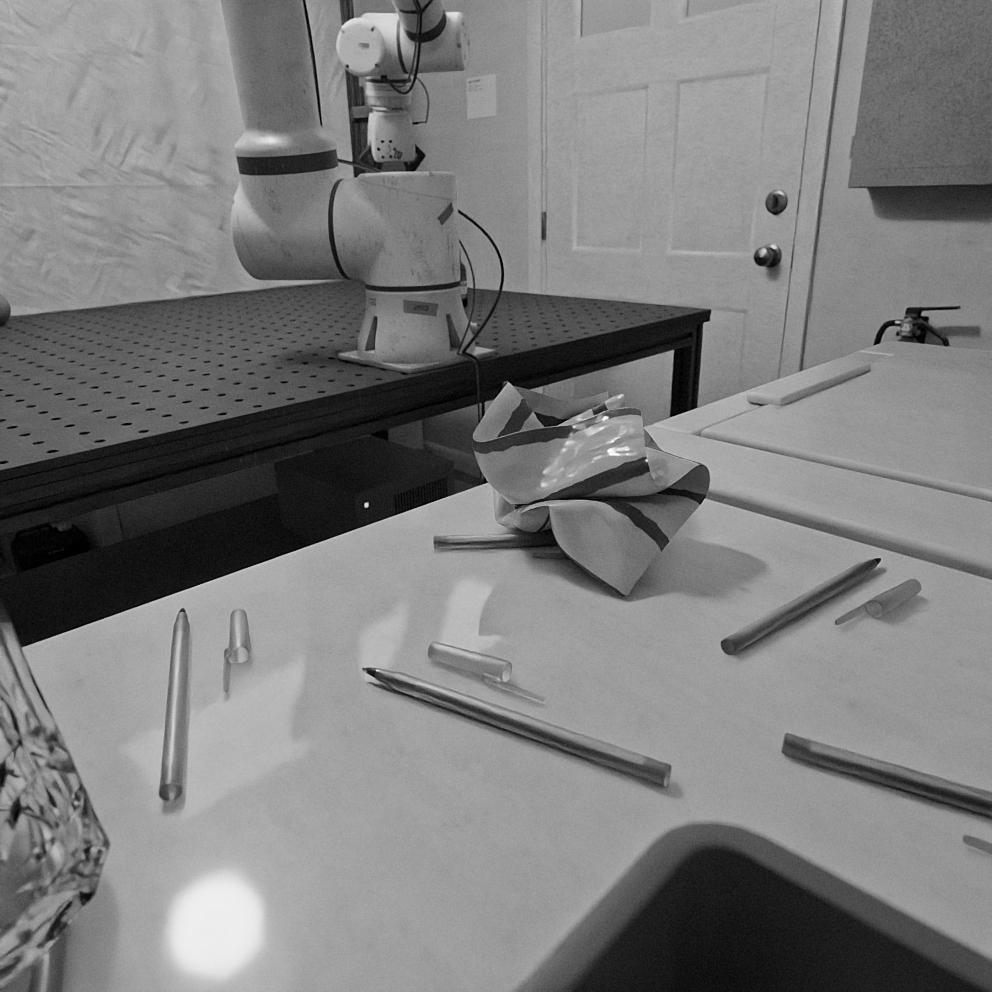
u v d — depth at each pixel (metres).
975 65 1.607
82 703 0.342
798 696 0.335
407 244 1.190
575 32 2.403
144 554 2.099
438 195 1.183
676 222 2.334
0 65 1.793
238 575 0.456
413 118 3.025
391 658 0.370
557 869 0.252
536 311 1.819
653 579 0.439
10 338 1.626
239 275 2.327
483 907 0.240
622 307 1.848
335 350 1.412
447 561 0.467
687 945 0.162
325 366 1.282
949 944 0.132
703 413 0.762
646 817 0.273
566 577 0.444
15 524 0.849
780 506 0.541
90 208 1.987
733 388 2.345
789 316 2.136
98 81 1.939
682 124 2.236
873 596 0.415
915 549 0.480
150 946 0.230
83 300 2.027
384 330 1.237
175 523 2.493
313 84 1.182
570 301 1.972
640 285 2.477
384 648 0.378
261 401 1.067
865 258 1.969
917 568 0.444
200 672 0.363
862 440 0.657
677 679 0.349
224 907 0.242
